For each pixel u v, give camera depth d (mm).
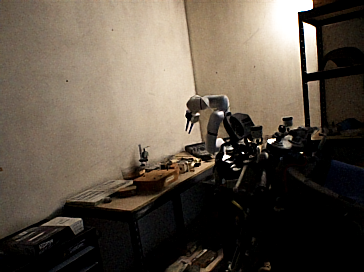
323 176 1342
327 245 1081
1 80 1776
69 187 2129
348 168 1299
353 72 2038
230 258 2342
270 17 2822
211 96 2175
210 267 2443
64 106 2104
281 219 1163
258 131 1169
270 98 2983
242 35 3001
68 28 2135
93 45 2306
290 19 2733
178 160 2674
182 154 3036
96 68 2326
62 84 2093
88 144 2261
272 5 2790
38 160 1951
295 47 2761
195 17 3233
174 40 3121
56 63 2059
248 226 1221
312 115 2806
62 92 2093
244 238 1228
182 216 3116
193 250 2747
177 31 3164
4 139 1787
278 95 2935
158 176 2063
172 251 2791
